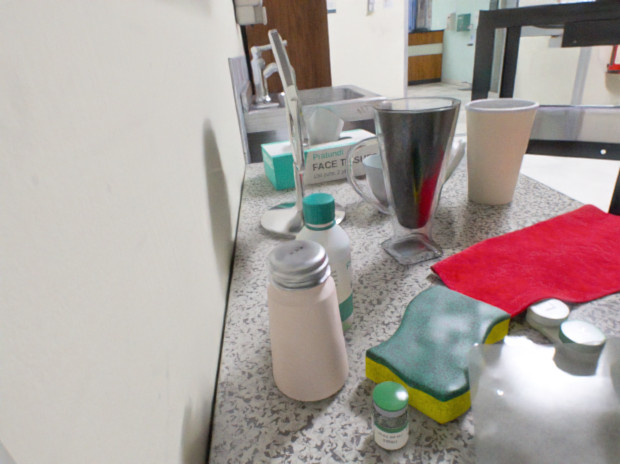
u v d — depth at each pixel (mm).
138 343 168
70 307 121
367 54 3533
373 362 268
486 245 407
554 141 1161
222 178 491
